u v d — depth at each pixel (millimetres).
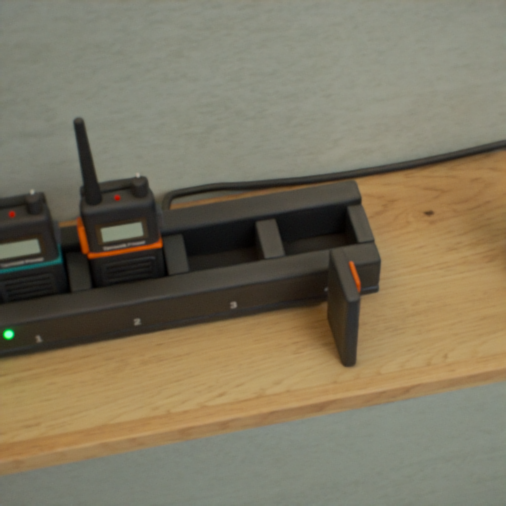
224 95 1003
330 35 977
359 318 1002
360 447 1505
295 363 974
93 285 996
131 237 931
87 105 979
